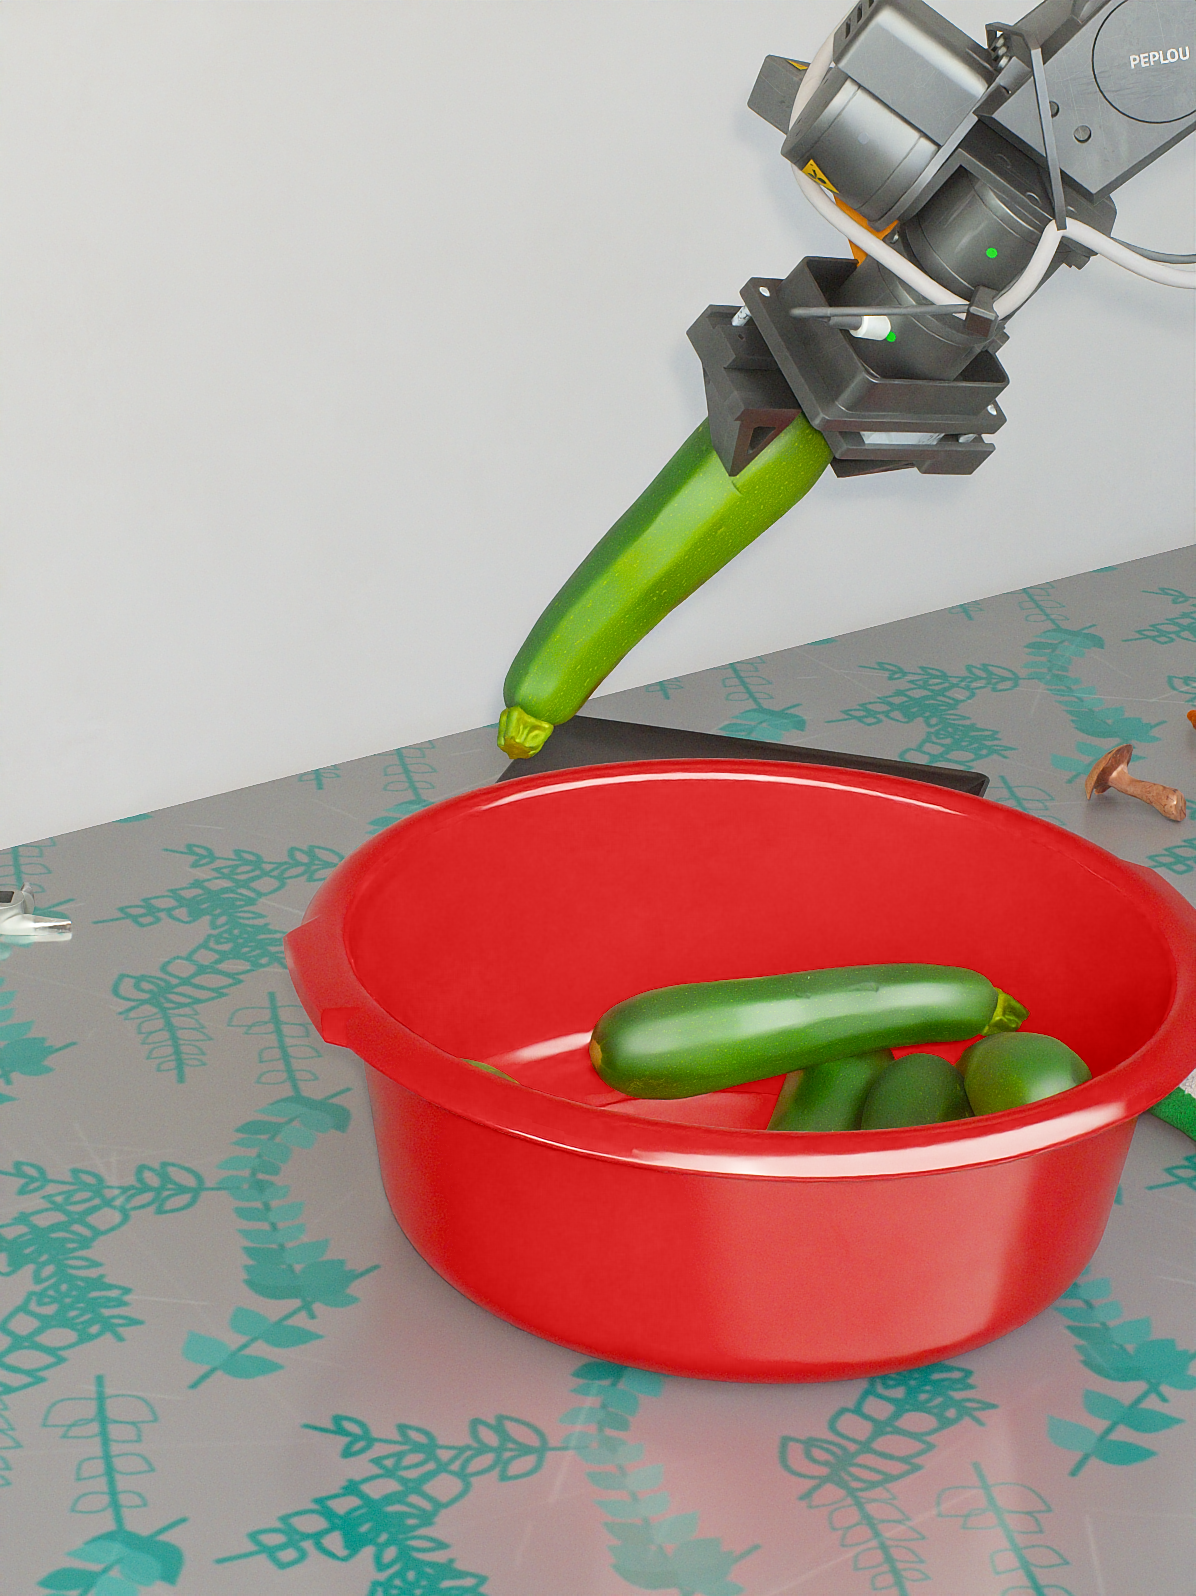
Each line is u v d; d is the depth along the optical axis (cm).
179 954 184.7
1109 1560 140.0
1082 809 206.7
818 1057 164.1
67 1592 135.3
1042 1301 152.8
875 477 242.4
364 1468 143.6
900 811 173.0
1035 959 169.5
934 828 172.3
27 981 181.2
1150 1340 154.8
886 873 173.9
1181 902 162.4
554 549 225.5
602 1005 175.6
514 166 213.3
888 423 141.5
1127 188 249.3
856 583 244.6
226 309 203.2
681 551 147.8
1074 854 167.2
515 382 218.9
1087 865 166.4
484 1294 151.6
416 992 166.9
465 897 169.4
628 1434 146.6
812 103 138.8
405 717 222.1
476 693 225.3
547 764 206.7
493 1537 139.7
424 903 166.9
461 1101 143.8
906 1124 158.2
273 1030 177.5
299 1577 136.8
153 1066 173.6
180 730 211.0
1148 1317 156.5
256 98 199.8
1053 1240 150.9
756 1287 145.6
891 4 133.7
